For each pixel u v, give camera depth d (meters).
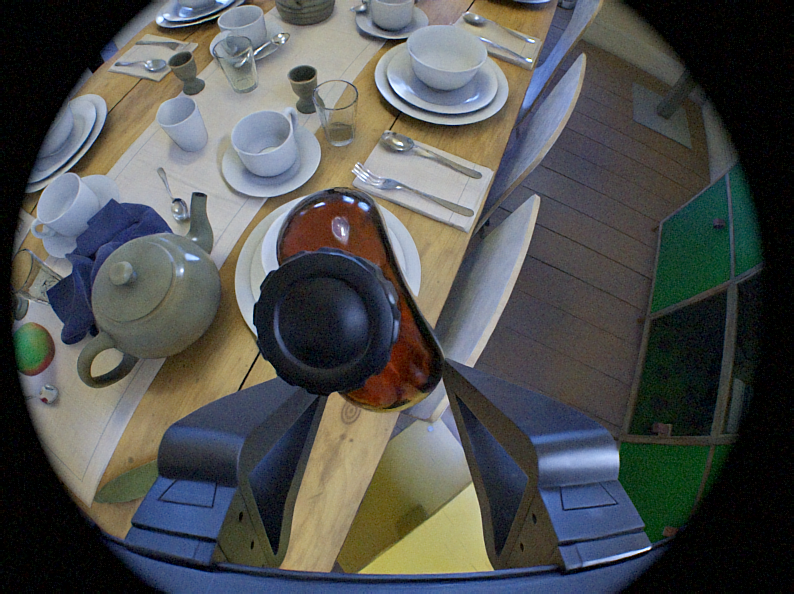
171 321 0.350
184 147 0.517
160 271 0.351
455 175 0.531
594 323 1.259
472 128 0.575
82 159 0.528
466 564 0.421
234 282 0.459
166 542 0.052
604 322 1.262
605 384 1.180
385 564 0.418
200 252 0.395
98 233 0.441
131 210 0.478
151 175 0.516
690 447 0.756
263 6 0.696
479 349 0.364
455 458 1.068
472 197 0.515
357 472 0.386
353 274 0.066
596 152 1.566
